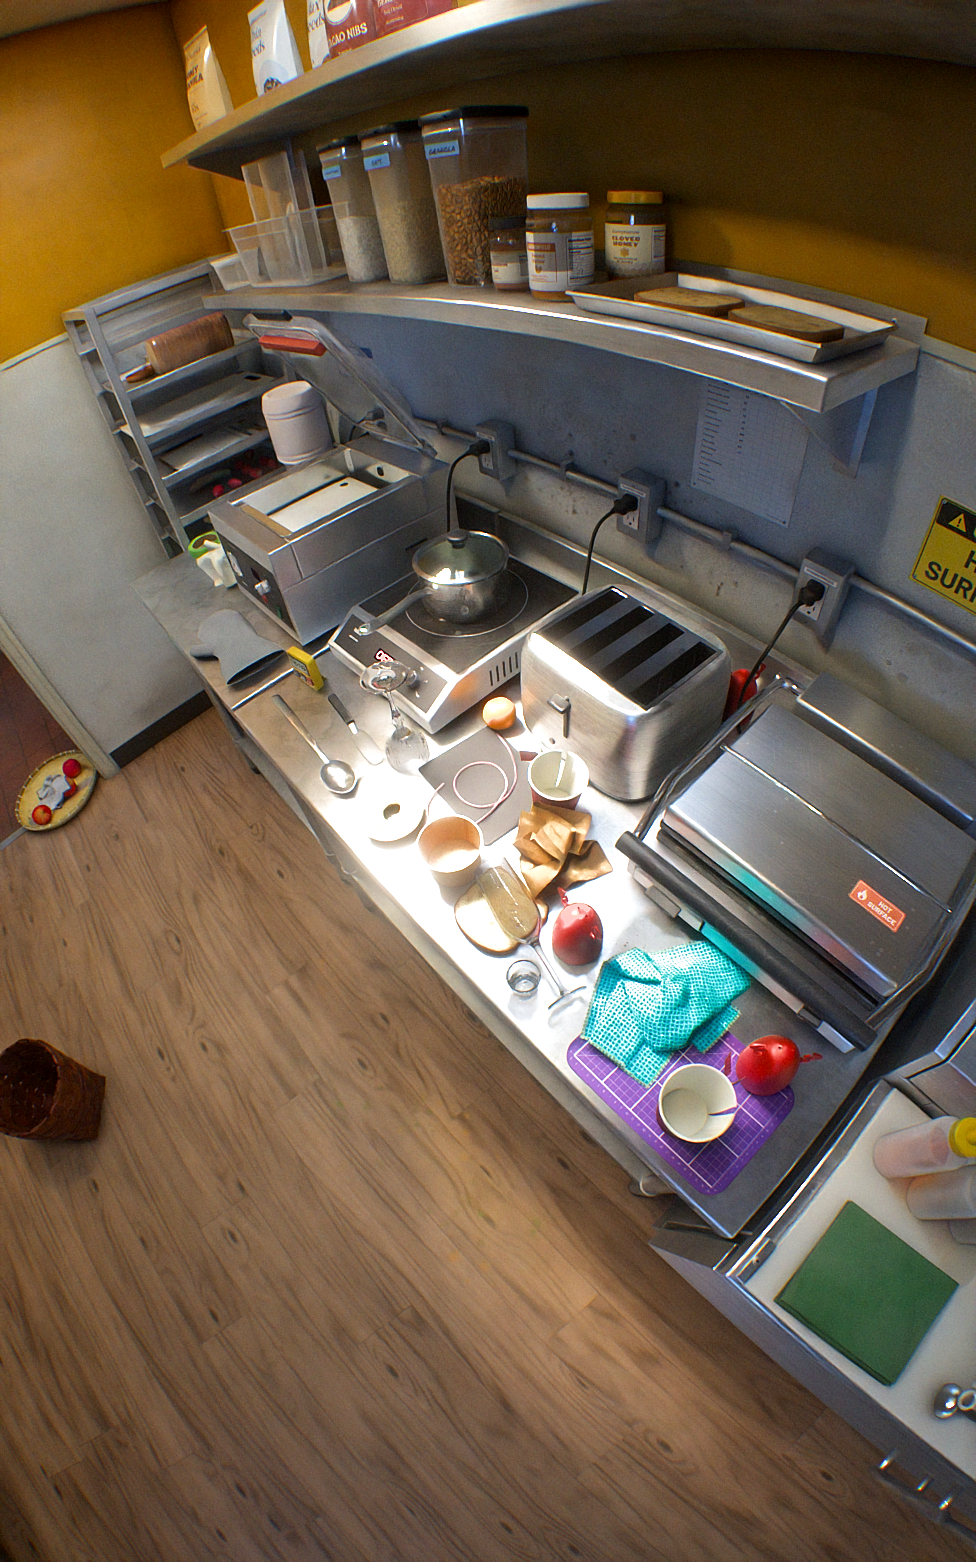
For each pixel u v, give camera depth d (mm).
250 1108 1569
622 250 660
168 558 2003
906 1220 553
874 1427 562
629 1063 742
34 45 719
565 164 691
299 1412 1076
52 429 1499
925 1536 657
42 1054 1543
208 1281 1283
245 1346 1180
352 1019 1706
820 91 396
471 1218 1360
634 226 627
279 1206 1404
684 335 529
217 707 1989
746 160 523
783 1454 897
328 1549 846
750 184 544
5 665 3029
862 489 729
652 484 983
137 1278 1282
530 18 346
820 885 663
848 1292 509
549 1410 1054
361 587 1292
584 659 972
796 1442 909
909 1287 495
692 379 824
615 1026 759
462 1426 1046
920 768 726
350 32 541
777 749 783
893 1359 449
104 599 1956
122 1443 992
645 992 764
